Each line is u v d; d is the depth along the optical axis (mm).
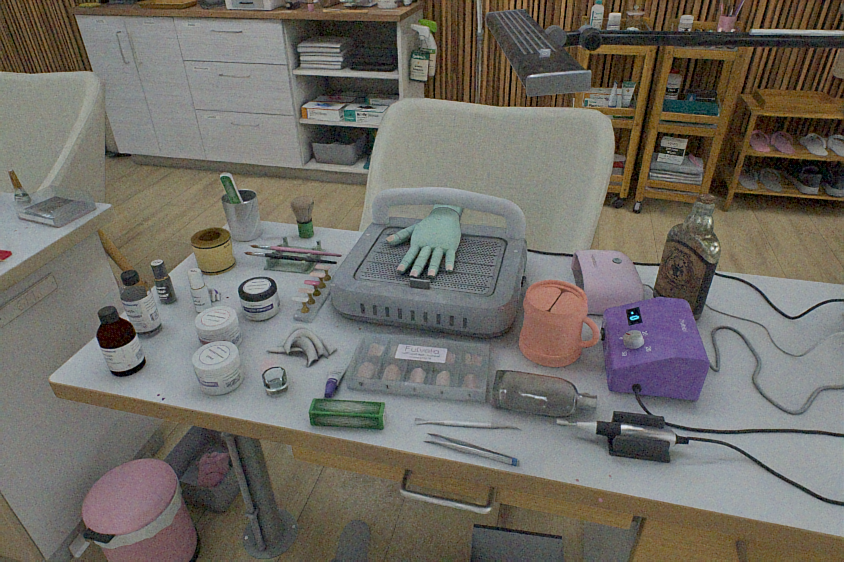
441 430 719
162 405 767
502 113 1487
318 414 717
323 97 3189
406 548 1392
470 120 1511
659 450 664
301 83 3042
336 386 775
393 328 894
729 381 782
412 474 759
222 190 3194
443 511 1475
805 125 2847
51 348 1231
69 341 1275
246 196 1151
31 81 1902
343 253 1091
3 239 1165
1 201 1320
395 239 982
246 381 800
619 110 2650
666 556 718
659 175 2773
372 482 1554
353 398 769
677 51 2440
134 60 3089
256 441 1235
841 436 696
